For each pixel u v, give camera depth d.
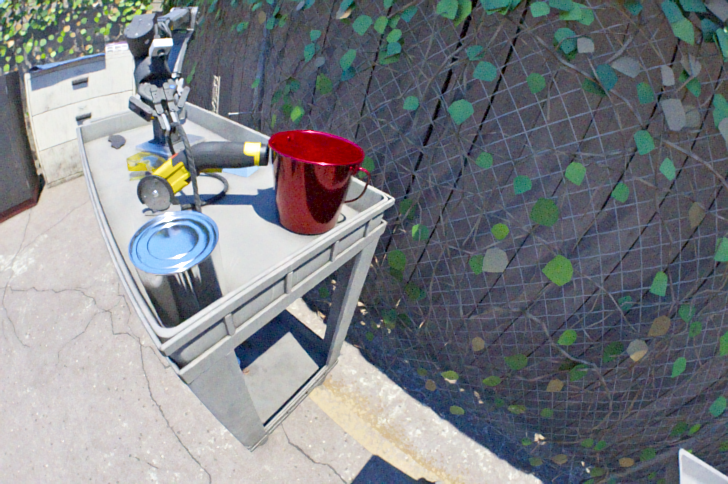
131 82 1.452
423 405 0.991
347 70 0.655
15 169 0.746
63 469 0.285
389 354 1.161
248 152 0.380
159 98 0.334
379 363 1.089
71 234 1.034
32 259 0.769
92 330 0.742
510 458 0.828
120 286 0.965
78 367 0.598
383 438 0.847
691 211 0.279
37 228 0.918
